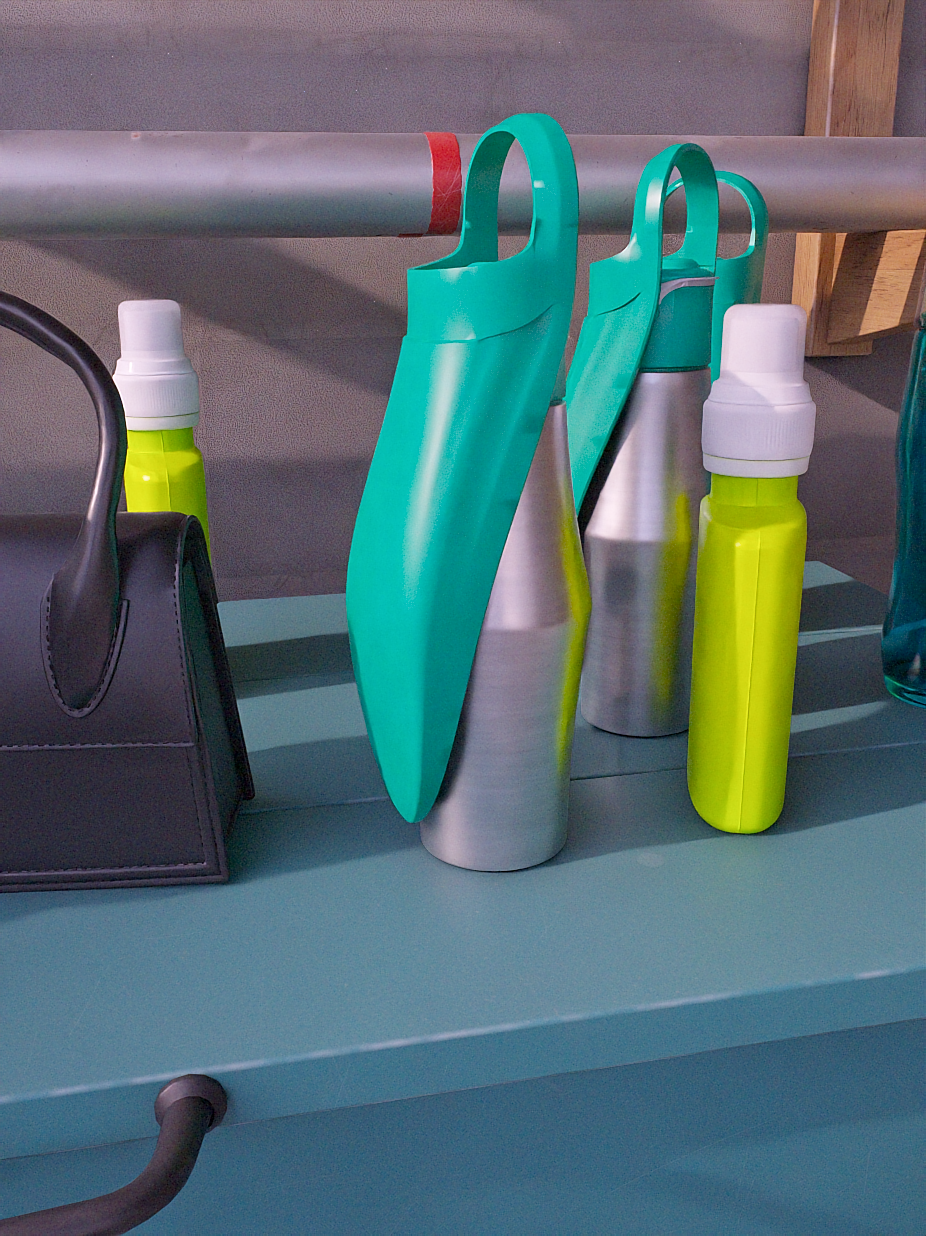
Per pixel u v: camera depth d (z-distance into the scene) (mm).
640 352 489
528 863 431
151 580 400
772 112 937
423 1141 378
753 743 439
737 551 418
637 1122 395
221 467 931
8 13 808
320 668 649
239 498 941
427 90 879
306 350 917
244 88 852
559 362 373
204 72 844
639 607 524
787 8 915
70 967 376
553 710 413
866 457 1047
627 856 441
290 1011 353
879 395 1031
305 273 900
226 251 883
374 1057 338
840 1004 369
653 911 404
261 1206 373
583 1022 350
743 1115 403
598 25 890
